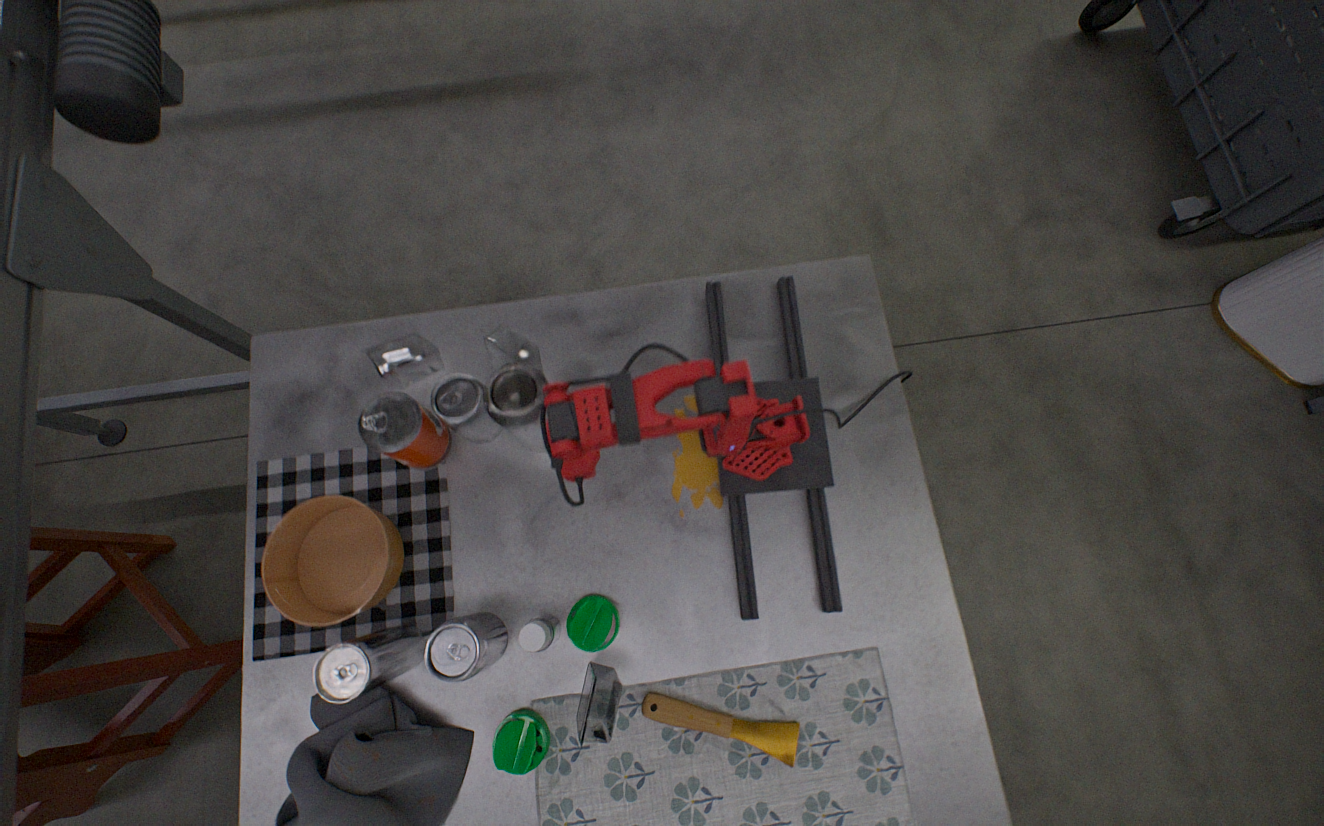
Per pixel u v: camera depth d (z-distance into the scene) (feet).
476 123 6.051
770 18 6.359
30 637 4.433
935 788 2.248
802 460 2.463
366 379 2.642
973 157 5.942
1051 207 5.805
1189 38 5.130
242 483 5.175
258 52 6.268
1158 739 4.673
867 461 2.549
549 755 2.276
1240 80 4.772
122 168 5.935
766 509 2.501
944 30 6.316
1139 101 6.096
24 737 4.696
